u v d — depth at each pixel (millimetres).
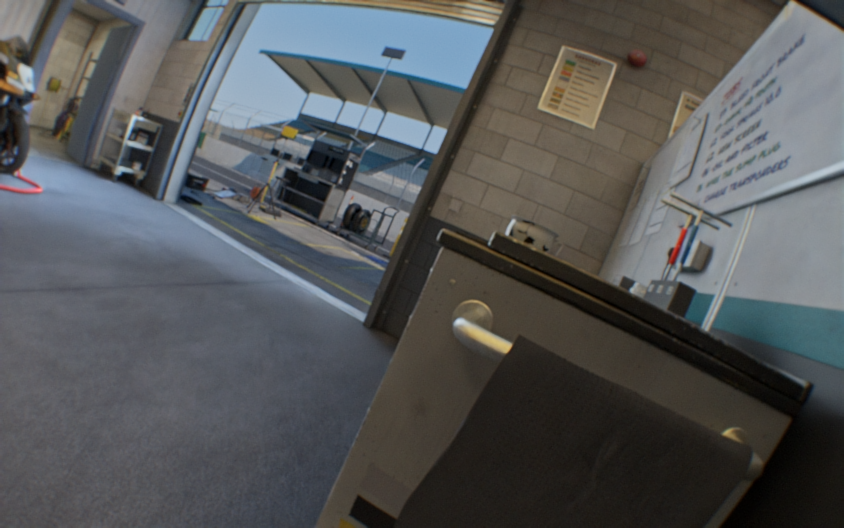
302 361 1842
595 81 2308
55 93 4973
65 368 906
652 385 345
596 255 2373
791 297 420
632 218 1975
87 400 857
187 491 791
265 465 1038
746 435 301
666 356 340
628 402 277
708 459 246
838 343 284
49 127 5202
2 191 1721
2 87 1621
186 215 3682
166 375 1198
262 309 2249
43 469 564
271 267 3240
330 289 3409
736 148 772
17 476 494
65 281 1339
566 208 2435
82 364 975
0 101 1750
